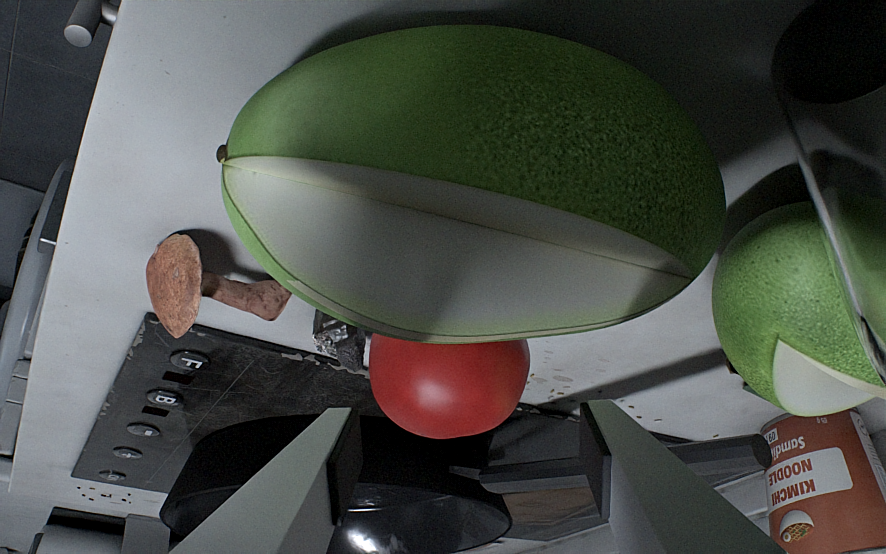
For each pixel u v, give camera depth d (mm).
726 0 178
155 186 237
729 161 234
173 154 223
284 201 172
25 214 1585
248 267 282
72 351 342
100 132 213
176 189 239
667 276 184
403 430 409
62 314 310
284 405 393
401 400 249
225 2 175
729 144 227
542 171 143
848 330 207
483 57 147
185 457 472
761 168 238
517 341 261
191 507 484
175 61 191
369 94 146
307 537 123
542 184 143
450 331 168
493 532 503
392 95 145
